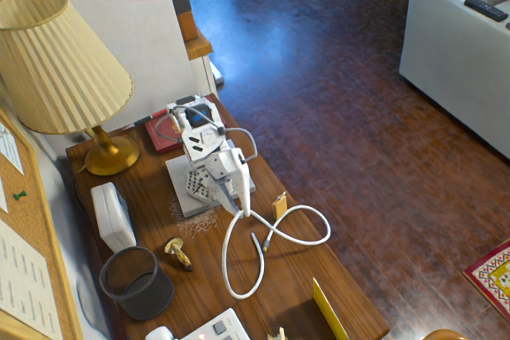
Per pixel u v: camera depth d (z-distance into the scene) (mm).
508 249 1542
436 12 1733
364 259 1521
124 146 830
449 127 1988
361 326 616
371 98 2128
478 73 1697
